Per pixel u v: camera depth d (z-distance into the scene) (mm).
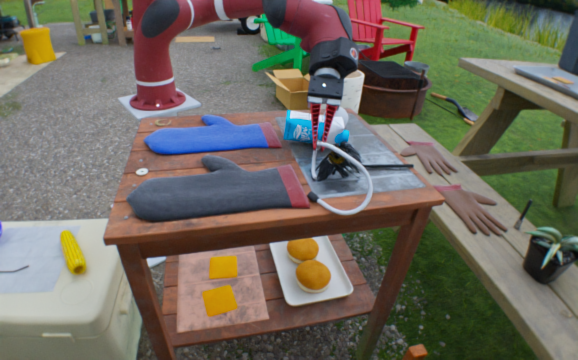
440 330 1055
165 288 897
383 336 1038
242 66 3762
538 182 1888
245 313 845
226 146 738
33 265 777
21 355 712
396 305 1143
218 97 2864
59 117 2391
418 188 639
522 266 745
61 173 1754
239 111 2612
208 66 3712
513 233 849
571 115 864
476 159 1281
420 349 704
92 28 4528
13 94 2808
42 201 1537
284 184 614
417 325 1073
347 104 2176
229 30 5825
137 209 527
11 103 2619
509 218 905
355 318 1094
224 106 2690
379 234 1460
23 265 773
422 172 1105
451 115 2757
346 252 1047
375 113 2626
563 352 541
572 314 616
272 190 596
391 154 754
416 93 2509
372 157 738
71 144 2040
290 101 2621
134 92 2896
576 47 1234
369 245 1399
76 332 682
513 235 842
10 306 668
